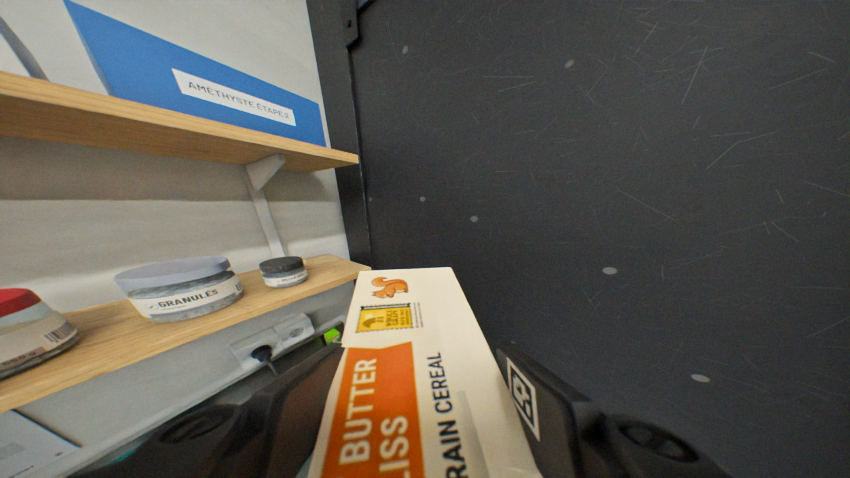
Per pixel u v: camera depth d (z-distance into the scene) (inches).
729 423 8.70
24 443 10.59
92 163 10.16
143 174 11.48
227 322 9.96
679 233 7.62
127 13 9.88
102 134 7.89
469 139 10.96
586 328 10.81
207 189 13.72
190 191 13.11
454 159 11.87
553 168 9.21
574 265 10.09
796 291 6.55
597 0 6.85
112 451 12.87
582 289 10.26
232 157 11.98
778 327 7.02
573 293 10.58
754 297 7.10
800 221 6.07
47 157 9.25
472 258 13.58
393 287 4.19
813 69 5.22
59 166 9.52
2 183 8.65
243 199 15.43
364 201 17.96
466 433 2.11
